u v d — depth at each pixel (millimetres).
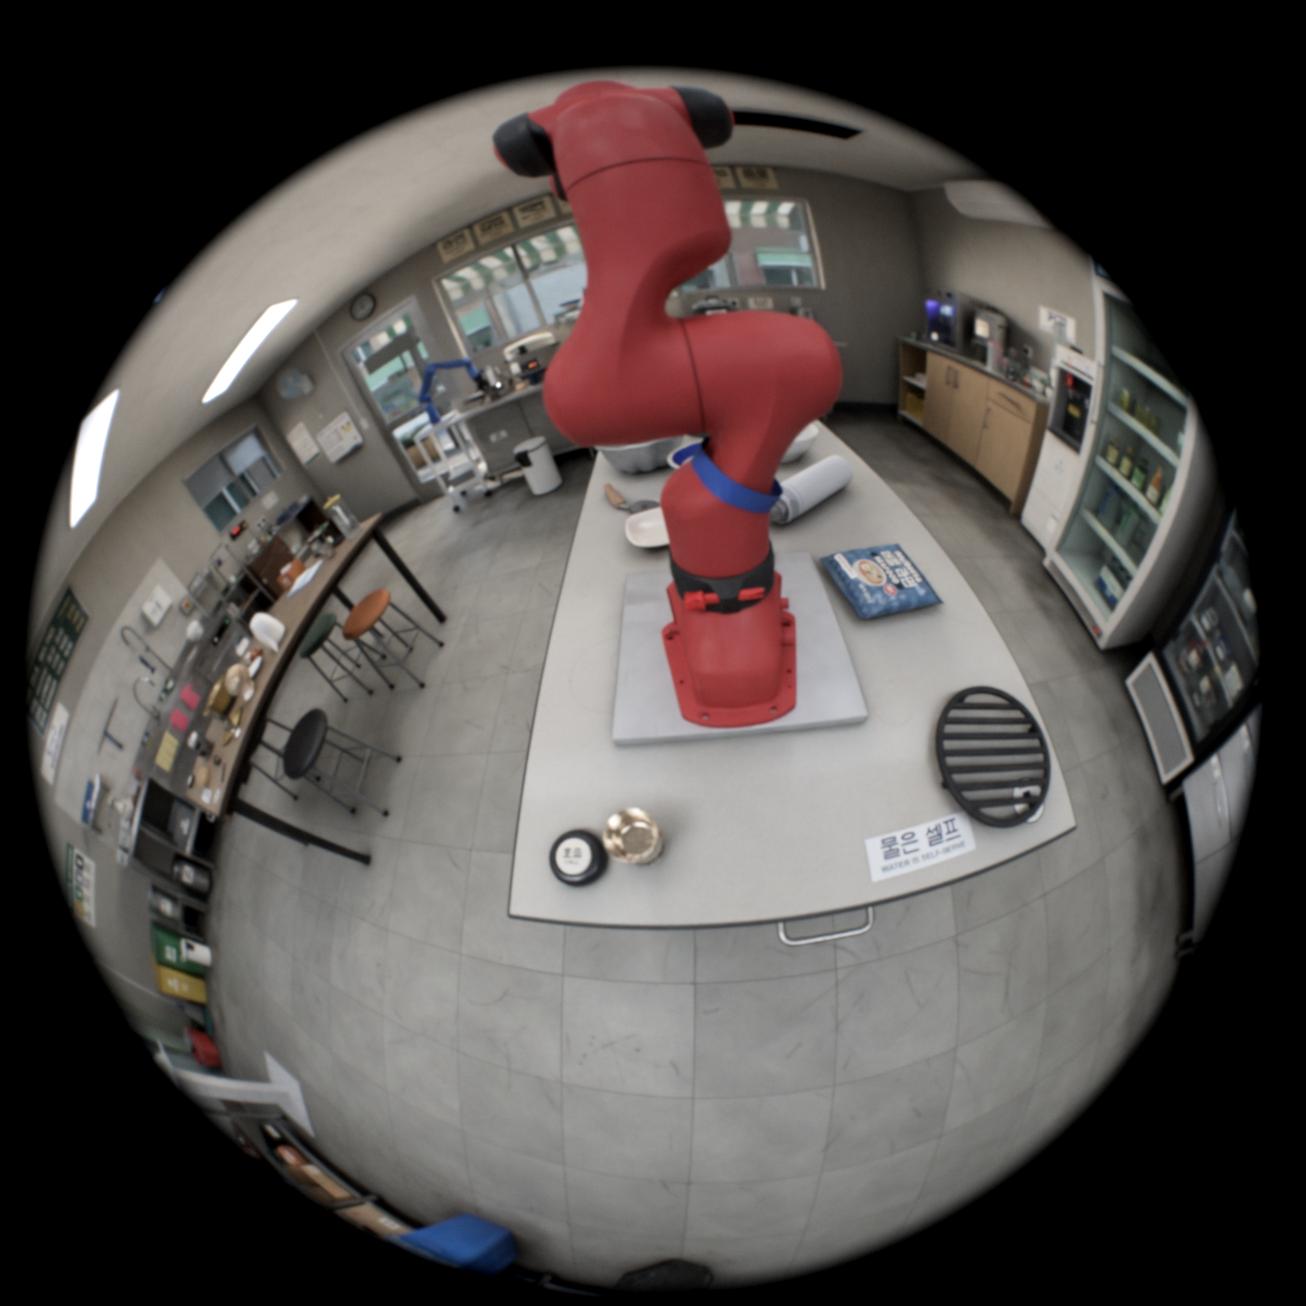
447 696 1698
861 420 2611
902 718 397
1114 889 426
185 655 1685
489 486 3294
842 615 505
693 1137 513
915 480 1907
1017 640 1126
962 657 415
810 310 1813
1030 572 1285
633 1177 417
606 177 78
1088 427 535
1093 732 782
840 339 2190
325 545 1330
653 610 570
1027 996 431
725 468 284
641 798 427
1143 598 572
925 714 390
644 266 142
